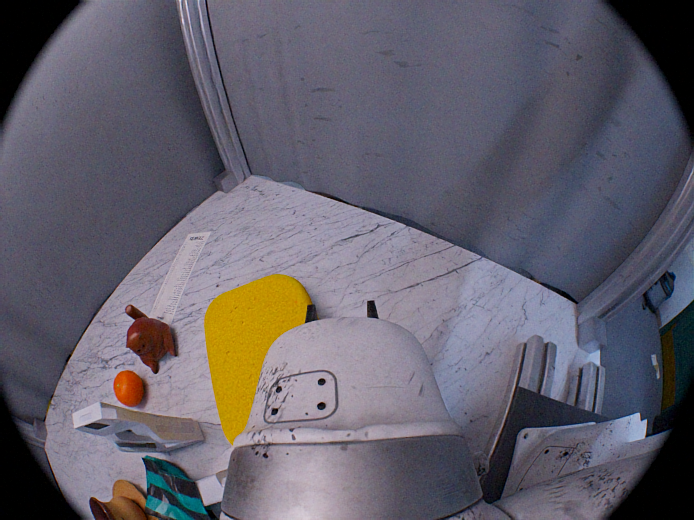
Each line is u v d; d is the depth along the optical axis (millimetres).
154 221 342
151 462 114
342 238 329
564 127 118
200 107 324
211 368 179
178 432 129
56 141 95
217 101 316
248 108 334
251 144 405
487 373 193
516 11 65
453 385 191
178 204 381
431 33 135
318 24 170
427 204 304
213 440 159
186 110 297
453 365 205
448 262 291
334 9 146
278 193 416
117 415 76
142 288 288
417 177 285
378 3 124
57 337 156
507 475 91
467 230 290
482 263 286
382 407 51
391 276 282
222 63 262
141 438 110
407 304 256
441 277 276
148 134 255
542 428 106
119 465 97
